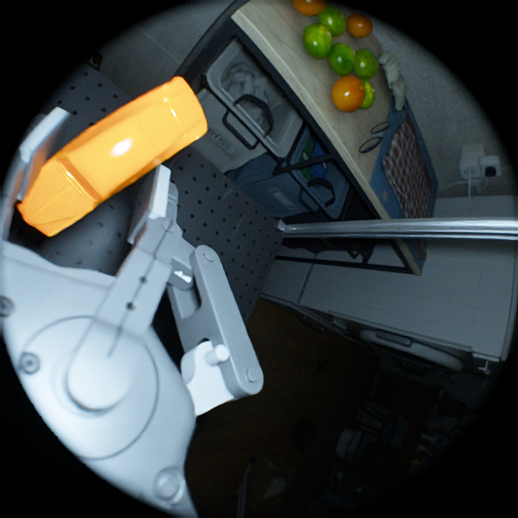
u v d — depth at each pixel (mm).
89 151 76
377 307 899
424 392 2044
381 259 979
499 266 656
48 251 247
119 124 79
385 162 521
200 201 368
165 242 83
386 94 546
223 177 387
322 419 2118
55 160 80
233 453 1468
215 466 1377
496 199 736
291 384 1775
